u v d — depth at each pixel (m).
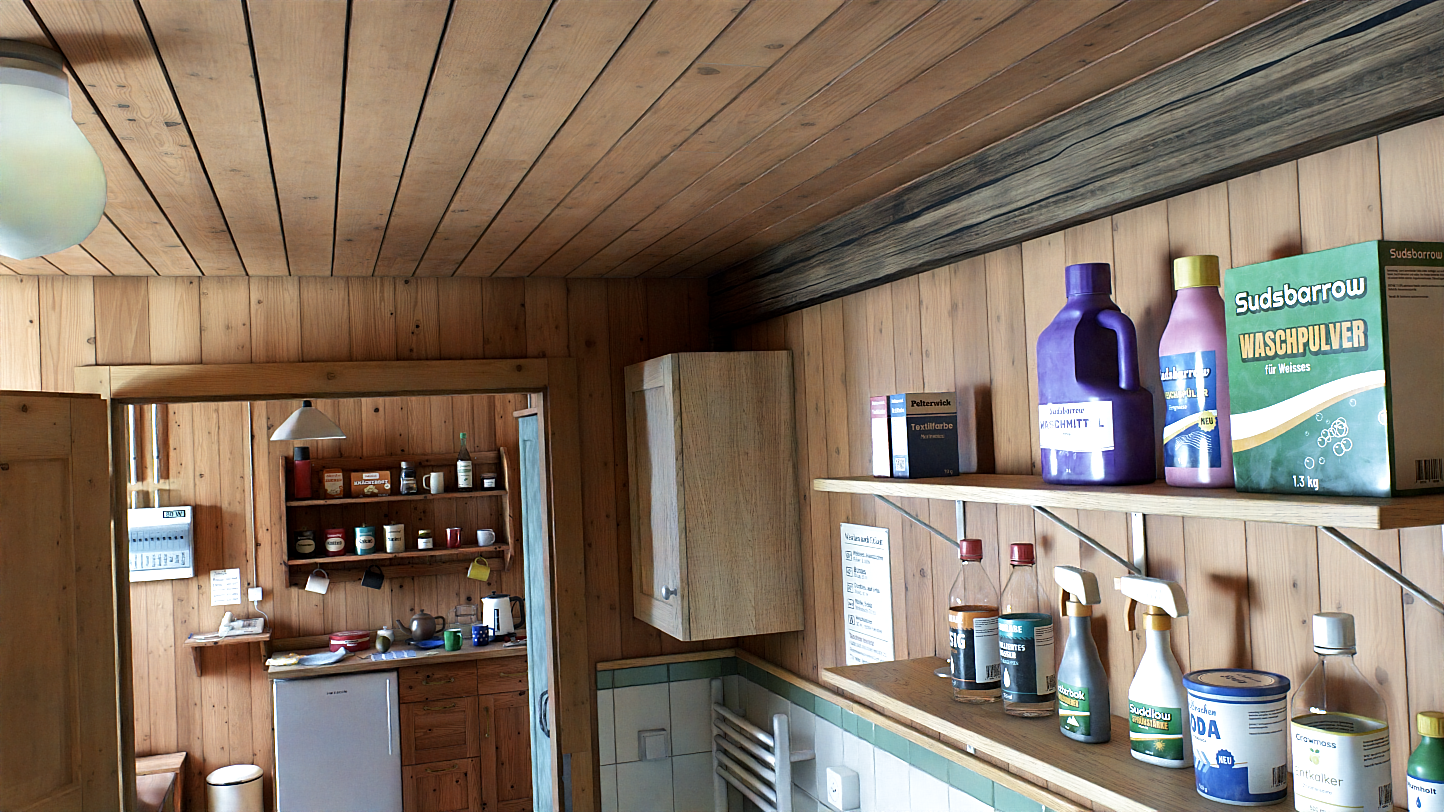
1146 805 1.289
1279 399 1.179
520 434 4.011
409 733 5.495
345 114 1.534
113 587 2.732
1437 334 1.093
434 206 2.138
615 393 3.149
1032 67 1.458
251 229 2.280
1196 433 1.330
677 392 2.705
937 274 2.138
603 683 3.104
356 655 5.616
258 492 5.831
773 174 1.993
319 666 5.365
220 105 1.472
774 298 2.803
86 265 2.611
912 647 2.275
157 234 2.289
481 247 2.595
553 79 1.424
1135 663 1.650
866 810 2.478
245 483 5.813
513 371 3.047
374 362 2.936
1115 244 1.661
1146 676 1.449
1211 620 1.505
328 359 2.917
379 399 6.031
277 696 5.302
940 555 2.162
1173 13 1.285
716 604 2.717
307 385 2.884
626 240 2.582
